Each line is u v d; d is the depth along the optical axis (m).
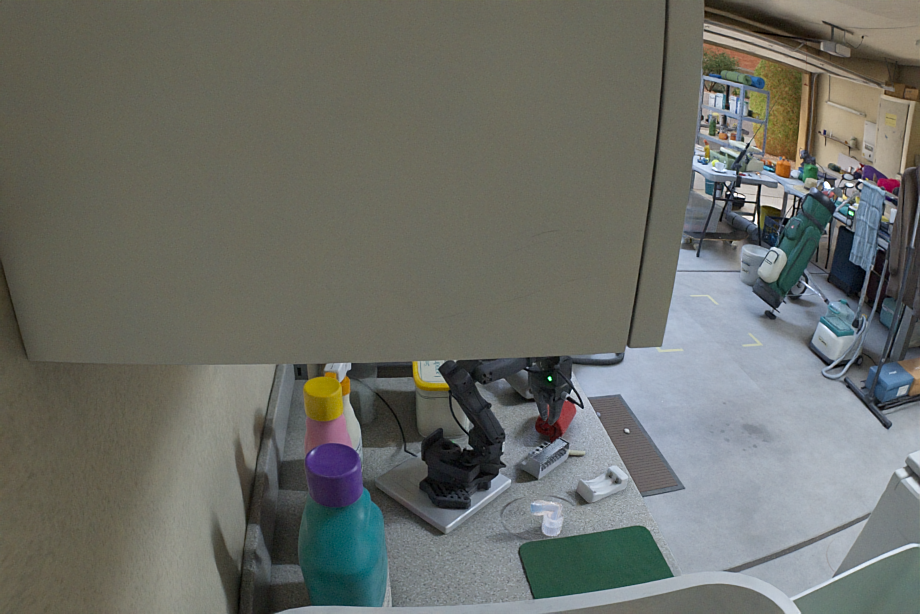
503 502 0.932
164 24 0.172
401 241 0.229
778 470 2.313
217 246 0.216
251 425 0.834
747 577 0.474
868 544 0.939
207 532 0.533
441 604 0.732
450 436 1.076
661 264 0.254
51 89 0.170
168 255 0.213
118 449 0.338
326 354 0.244
